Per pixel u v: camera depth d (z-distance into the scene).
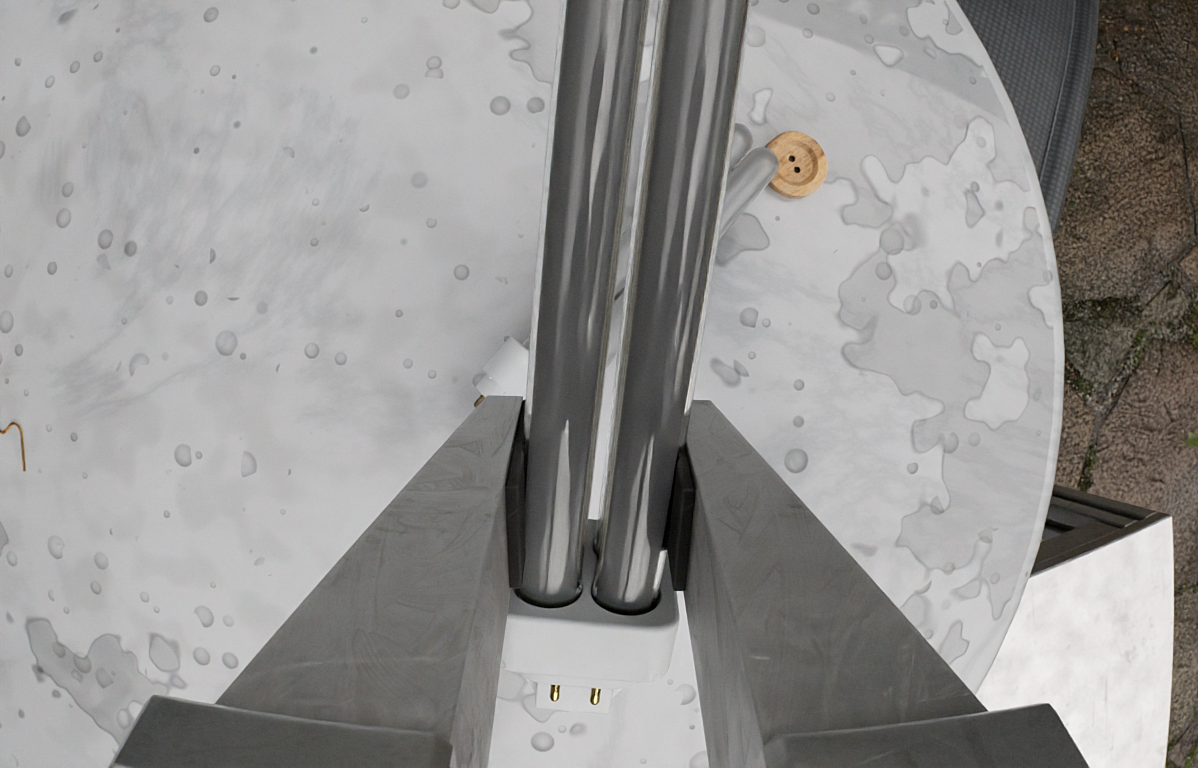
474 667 0.078
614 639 0.126
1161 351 1.070
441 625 0.076
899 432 0.273
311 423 0.259
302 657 0.069
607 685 0.134
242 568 0.258
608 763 0.268
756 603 0.082
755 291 0.269
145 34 0.252
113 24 0.250
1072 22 0.536
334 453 0.260
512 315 0.264
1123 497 1.068
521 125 0.263
